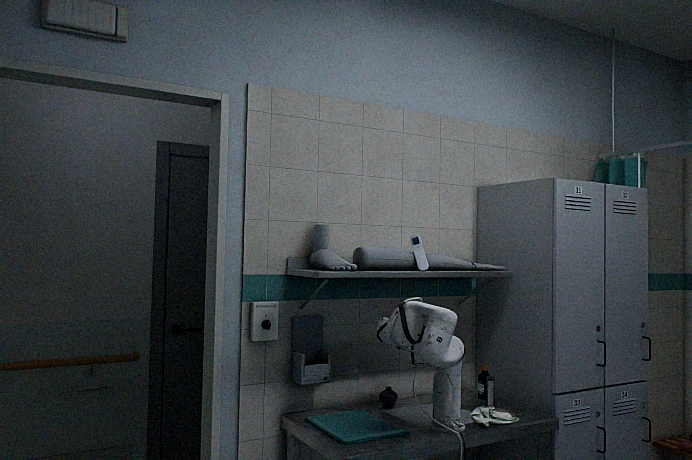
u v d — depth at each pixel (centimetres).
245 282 207.5
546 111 290.1
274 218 213.7
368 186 234.6
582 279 231.3
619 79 320.1
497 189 252.6
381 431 191.8
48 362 285.2
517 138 277.7
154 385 317.1
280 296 214.2
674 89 346.5
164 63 196.1
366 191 234.1
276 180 214.4
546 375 225.5
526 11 284.4
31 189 290.5
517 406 230.6
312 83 224.2
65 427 295.8
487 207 257.6
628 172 282.8
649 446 324.3
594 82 309.3
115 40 187.5
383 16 241.6
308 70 223.5
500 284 248.9
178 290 326.1
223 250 203.7
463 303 258.4
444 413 196.5
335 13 230.1
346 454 172.0
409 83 247.6
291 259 215.4
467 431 196.7
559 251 224.9
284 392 214.1
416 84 249.5
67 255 298.0
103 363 299.0
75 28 180.5
